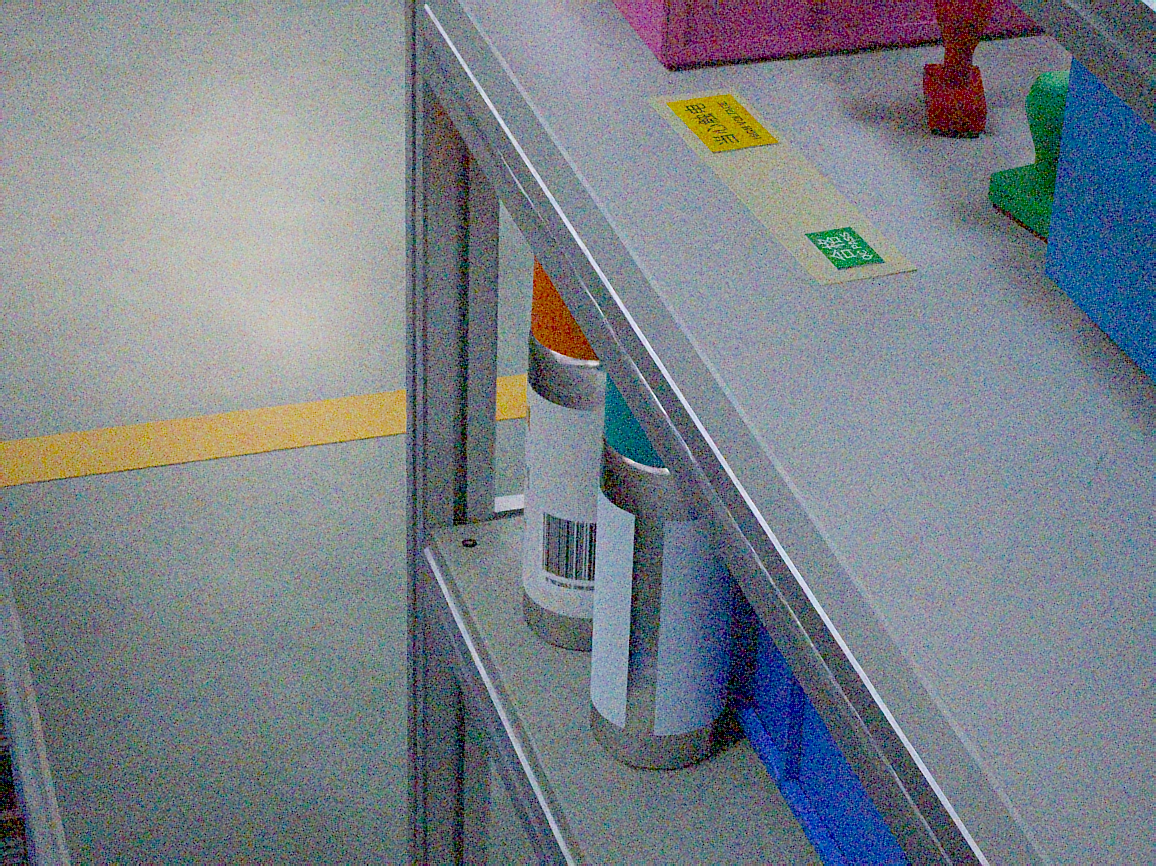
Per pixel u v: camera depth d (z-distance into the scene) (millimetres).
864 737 901
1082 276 1020
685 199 1111
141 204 2743
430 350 1447
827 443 955
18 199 2745
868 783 897
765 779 1326
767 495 955
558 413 1342
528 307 2586
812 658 937
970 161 1148
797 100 1194
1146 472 945
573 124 1167
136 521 2262
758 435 959
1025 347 1016
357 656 2113
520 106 1199
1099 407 981
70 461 2335
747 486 974
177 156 2836
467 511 1505
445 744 1582
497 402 2436
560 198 1157
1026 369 1002
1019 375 998
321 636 2134
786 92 1201
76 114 2915
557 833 1308
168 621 2145
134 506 2281
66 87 2971
